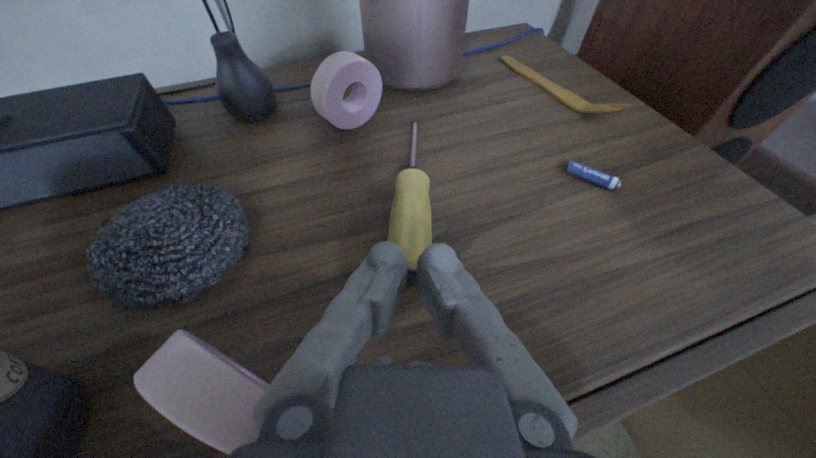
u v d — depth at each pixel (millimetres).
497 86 380
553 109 349
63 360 195
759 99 351
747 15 302
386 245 155
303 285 224
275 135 329
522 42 450
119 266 198
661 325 203
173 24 400
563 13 571
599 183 274
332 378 103
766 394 355
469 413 53
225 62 300
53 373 170
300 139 324
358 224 256
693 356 214
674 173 286
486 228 252
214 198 235
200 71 450
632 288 219
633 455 573
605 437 591
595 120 336
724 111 352
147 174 285
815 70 348
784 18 279
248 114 331
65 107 261
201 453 166
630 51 418
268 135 329
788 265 227
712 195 269
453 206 266
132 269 197
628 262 231
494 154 305
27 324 210
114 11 372
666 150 305
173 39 411
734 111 354
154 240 206
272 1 416
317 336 114
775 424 354
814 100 1059
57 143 240
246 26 428
